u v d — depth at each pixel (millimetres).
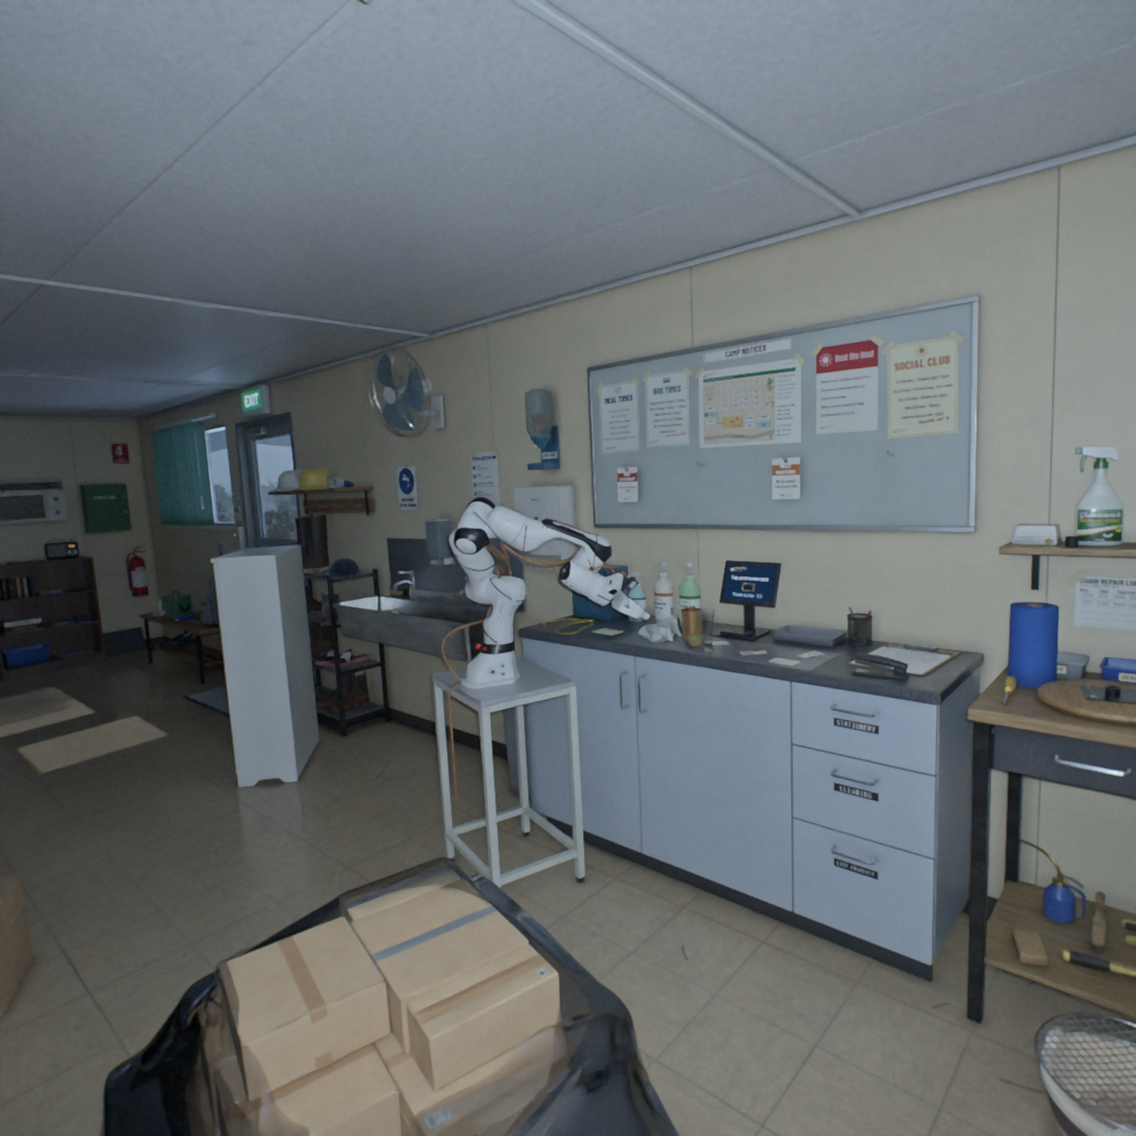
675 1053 1846
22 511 6353
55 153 1649
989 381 2130
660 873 2689
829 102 1596
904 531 2331
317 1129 1126
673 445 2895
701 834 2454
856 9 1271
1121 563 1970
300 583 4083
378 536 4453
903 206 2212
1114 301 1910
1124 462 1938
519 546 2336
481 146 1728
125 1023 2043
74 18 1190
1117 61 1477
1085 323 1958
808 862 2192
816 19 1295
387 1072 1234
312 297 3003
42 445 6541
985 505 2178
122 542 7066
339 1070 1241
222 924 2499
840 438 2439
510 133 1670
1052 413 2038
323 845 3026
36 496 6421
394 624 3745
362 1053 1275
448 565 4005
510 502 3606
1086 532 1909
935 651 2255
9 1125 1719
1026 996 1977
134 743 4407
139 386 5113
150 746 4340
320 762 3955
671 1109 1683
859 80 1509
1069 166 1938
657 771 2551
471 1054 1218
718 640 2556
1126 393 1917
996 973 2072
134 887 2765
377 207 2073
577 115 1602
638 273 2891
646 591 3095
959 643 2275
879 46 1388
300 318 3296
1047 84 1559
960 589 2254
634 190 2043
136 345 3754
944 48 1404
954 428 2198
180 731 4593
